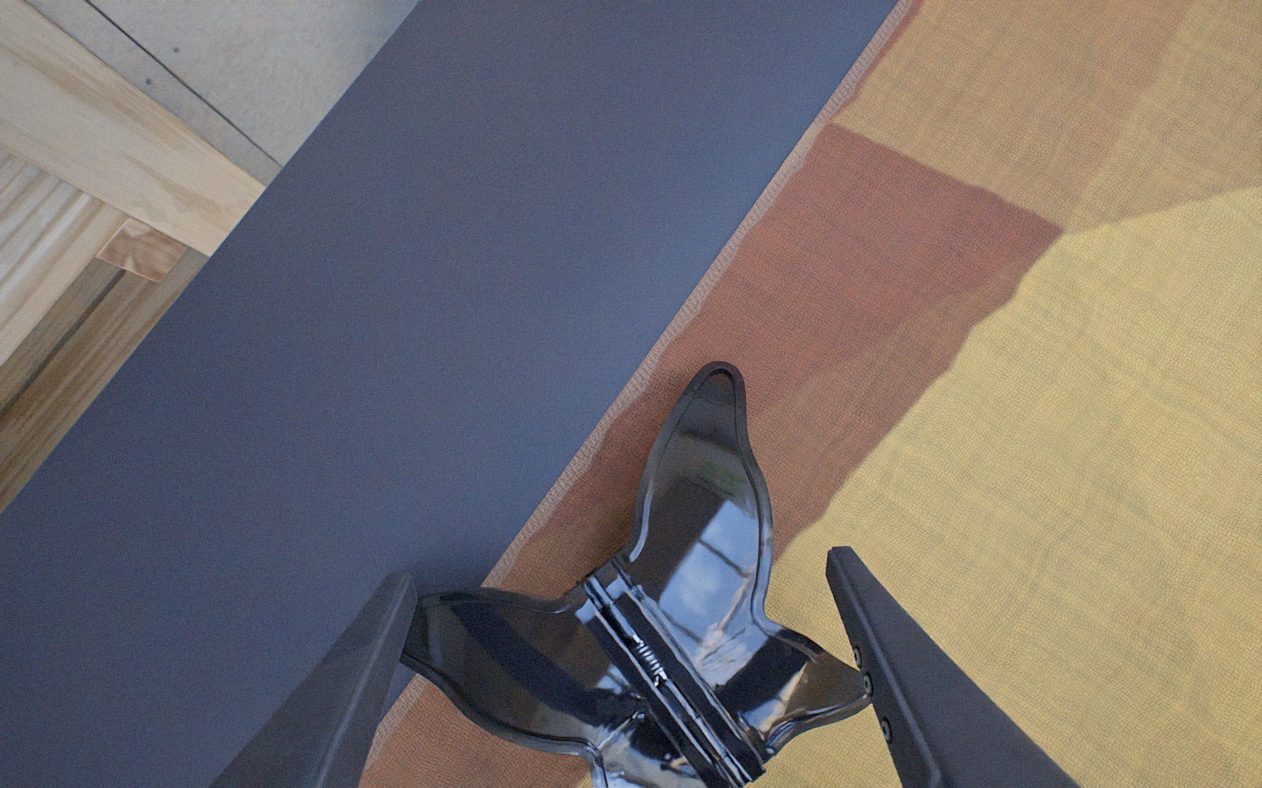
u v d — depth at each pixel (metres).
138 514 0.167
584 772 0.154
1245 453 0.160
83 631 0.164
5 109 0.198
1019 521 0.159
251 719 0.160
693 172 0.175
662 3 0.182
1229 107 0.172
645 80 0.179
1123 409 0.162
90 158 0.227
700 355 0.167
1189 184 0.169
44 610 0.165
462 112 0.180
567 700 0.125
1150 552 0.157
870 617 0.118
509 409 0.168
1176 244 0.167
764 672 0.125
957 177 0.172
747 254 0.170
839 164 0.173
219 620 0.163
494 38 0.182
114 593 0.165
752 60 0.179
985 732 0.096
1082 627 0.155
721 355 0.167
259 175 0.822
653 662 0.119
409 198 0.177
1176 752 0.151
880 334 0.166
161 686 0.161
